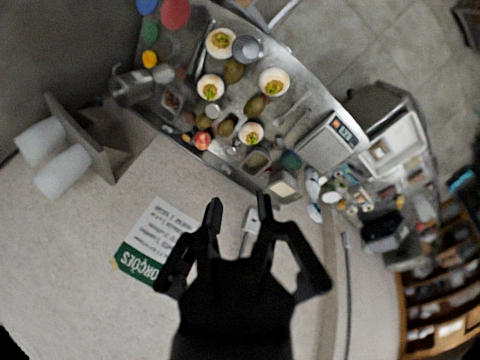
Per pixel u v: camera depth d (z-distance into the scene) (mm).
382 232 882
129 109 626
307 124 543
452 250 752
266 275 79
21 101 150
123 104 507
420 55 619
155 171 566
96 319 161
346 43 842
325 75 1057
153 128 674
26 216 162
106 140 490
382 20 615
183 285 89
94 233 309
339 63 958
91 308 174
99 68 413
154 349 190
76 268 215
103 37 333
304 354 340
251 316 58
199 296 67
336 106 465
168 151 658
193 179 655
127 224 394
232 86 527
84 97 423
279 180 641
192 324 57
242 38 330
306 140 542
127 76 467
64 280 168
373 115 635
